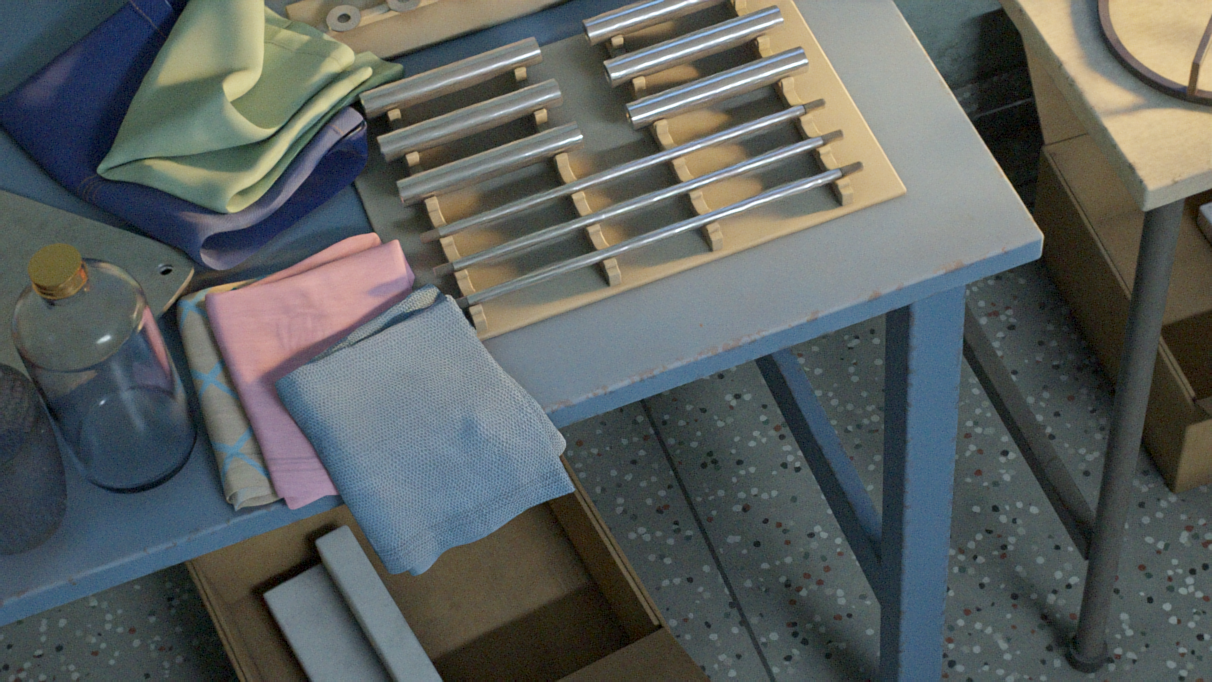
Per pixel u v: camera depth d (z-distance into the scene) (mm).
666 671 1950
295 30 1586
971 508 2185
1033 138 2456
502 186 1489
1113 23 1520
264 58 1566
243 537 1372
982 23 2322
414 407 1371
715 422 2272
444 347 1400
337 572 2119
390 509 1363
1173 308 2299
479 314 1412
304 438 1368
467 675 2121
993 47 2358
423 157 1511
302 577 2166
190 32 1557
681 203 1467
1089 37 1514
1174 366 2084
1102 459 2205
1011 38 2357
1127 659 2075
